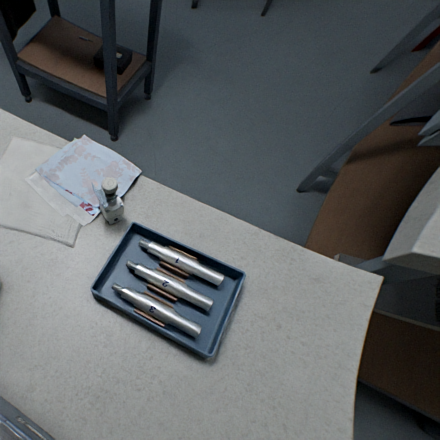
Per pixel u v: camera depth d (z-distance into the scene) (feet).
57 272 1.507
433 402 3.342
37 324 1.389
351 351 1.318
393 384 3.377
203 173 5.537
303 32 7.040
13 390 1.266
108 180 1.390
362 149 4.786
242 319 1.381
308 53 6.788
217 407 1.222
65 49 5.865
